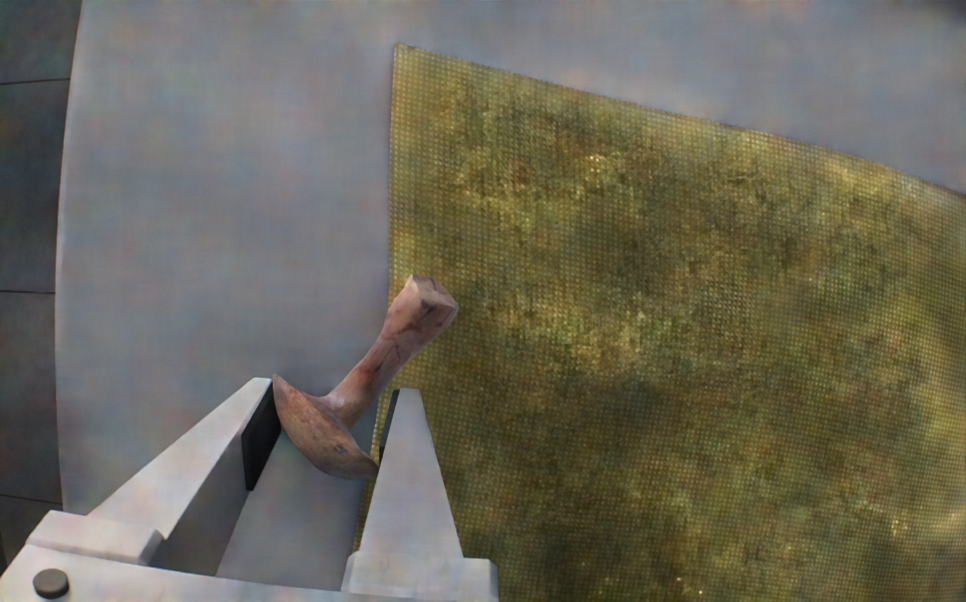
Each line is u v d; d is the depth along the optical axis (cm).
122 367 21.5
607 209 22.4
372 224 22.0
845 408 23.2
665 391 22.7
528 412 22.4
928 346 23.3
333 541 22.2
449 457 22.2
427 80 21.9
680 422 22.8
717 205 22.6
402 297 20.6
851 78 23.0
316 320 22.0
